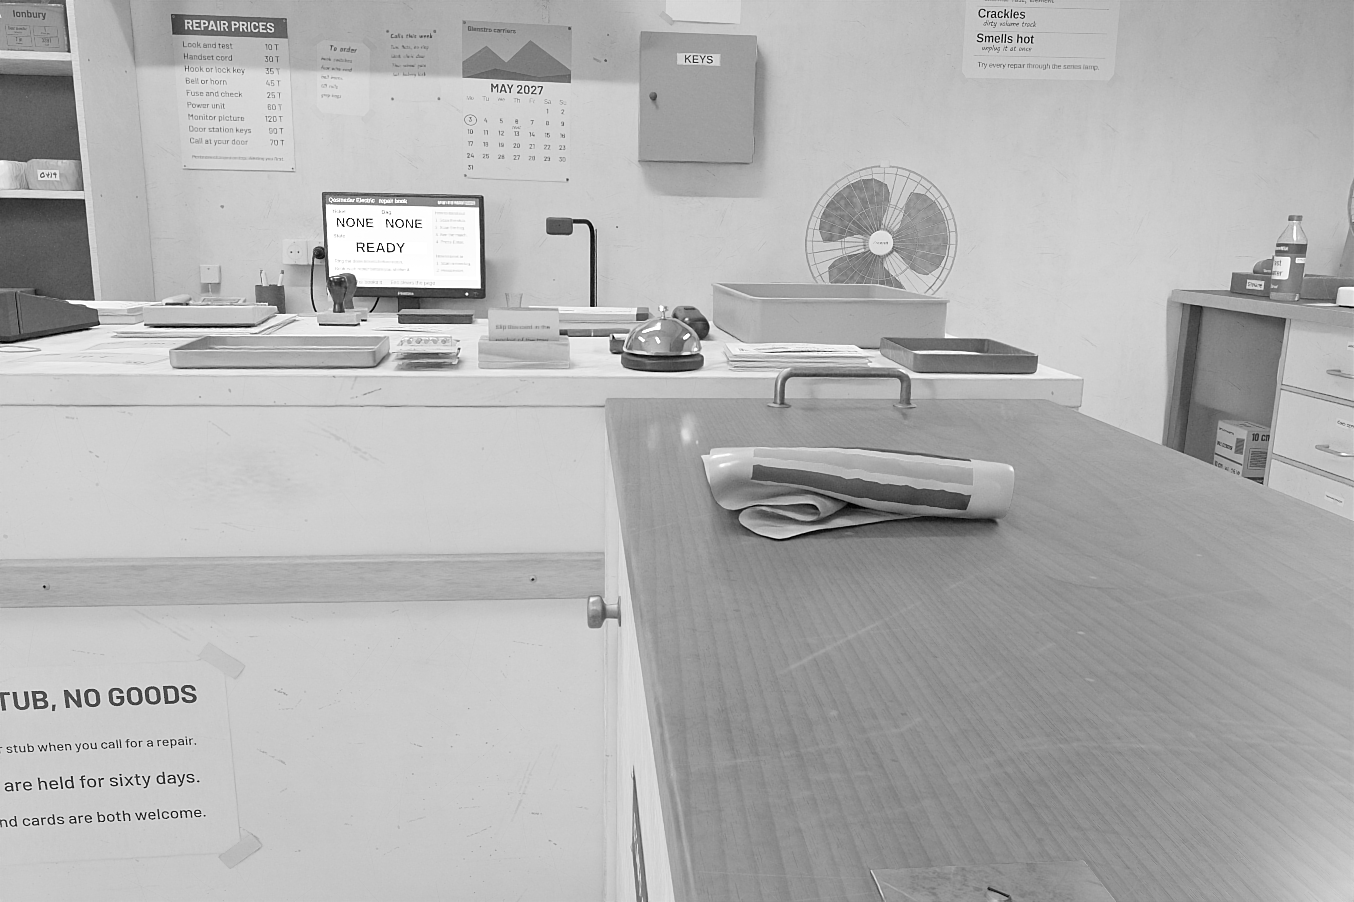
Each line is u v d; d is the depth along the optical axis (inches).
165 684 40.81
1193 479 28.87
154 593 39.33
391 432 39.65
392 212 112.38
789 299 48.47
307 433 39.35
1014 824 12.17
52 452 38.58
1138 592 19.92
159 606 40.17
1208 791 12.96
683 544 22.27
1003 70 121.05
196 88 112.94
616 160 118.93
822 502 23.41
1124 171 124.95
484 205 118.54
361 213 112.20
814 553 21.85
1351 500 99.94
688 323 51.72
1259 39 123.24
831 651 16.92
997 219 124.65
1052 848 11.72
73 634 40.07
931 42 119.62
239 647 40.82
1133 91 123.06
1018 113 122.28
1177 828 12.15
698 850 11.55
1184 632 18.01
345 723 41.90
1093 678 16.11
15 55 98.62
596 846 44.14
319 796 42.44
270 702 41.41
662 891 19.61
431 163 117.04
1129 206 125.90
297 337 44.69
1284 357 109.35
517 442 40.20
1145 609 19.05
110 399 38.31
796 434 33.80
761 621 18.12
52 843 41.72
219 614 40.47
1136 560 21.82
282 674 41.22
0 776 40.93
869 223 112.55
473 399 39.62
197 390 38.55
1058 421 36.91
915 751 13.79
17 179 103.72
